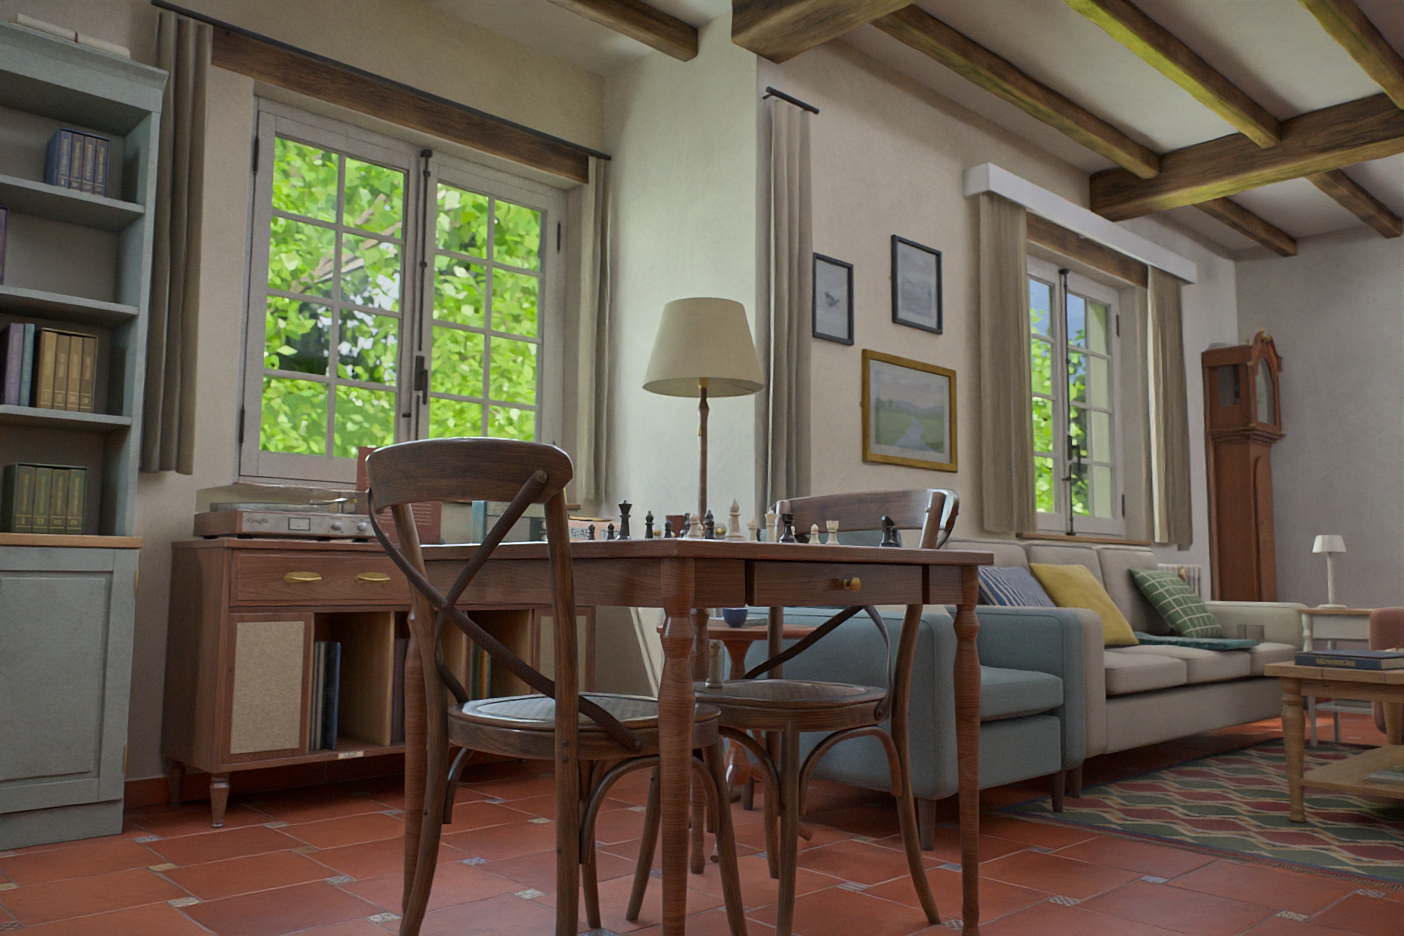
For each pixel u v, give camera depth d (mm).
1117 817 3155
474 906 2263
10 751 2692
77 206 2999
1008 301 4825
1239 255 6928
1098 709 3418
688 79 4212
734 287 3934
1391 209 6158
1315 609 4567
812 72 4148
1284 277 6721
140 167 3121
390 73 3921
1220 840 2885
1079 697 3201
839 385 4131
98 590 2851
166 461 3251
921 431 4465
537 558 1801
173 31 3339
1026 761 3016
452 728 1822
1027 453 4893
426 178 4071
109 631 2861
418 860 1859
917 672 2763
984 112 4935
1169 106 4854
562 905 1595
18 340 2868
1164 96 4755
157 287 3282
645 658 4134
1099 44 4300
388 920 2167
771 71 3985
